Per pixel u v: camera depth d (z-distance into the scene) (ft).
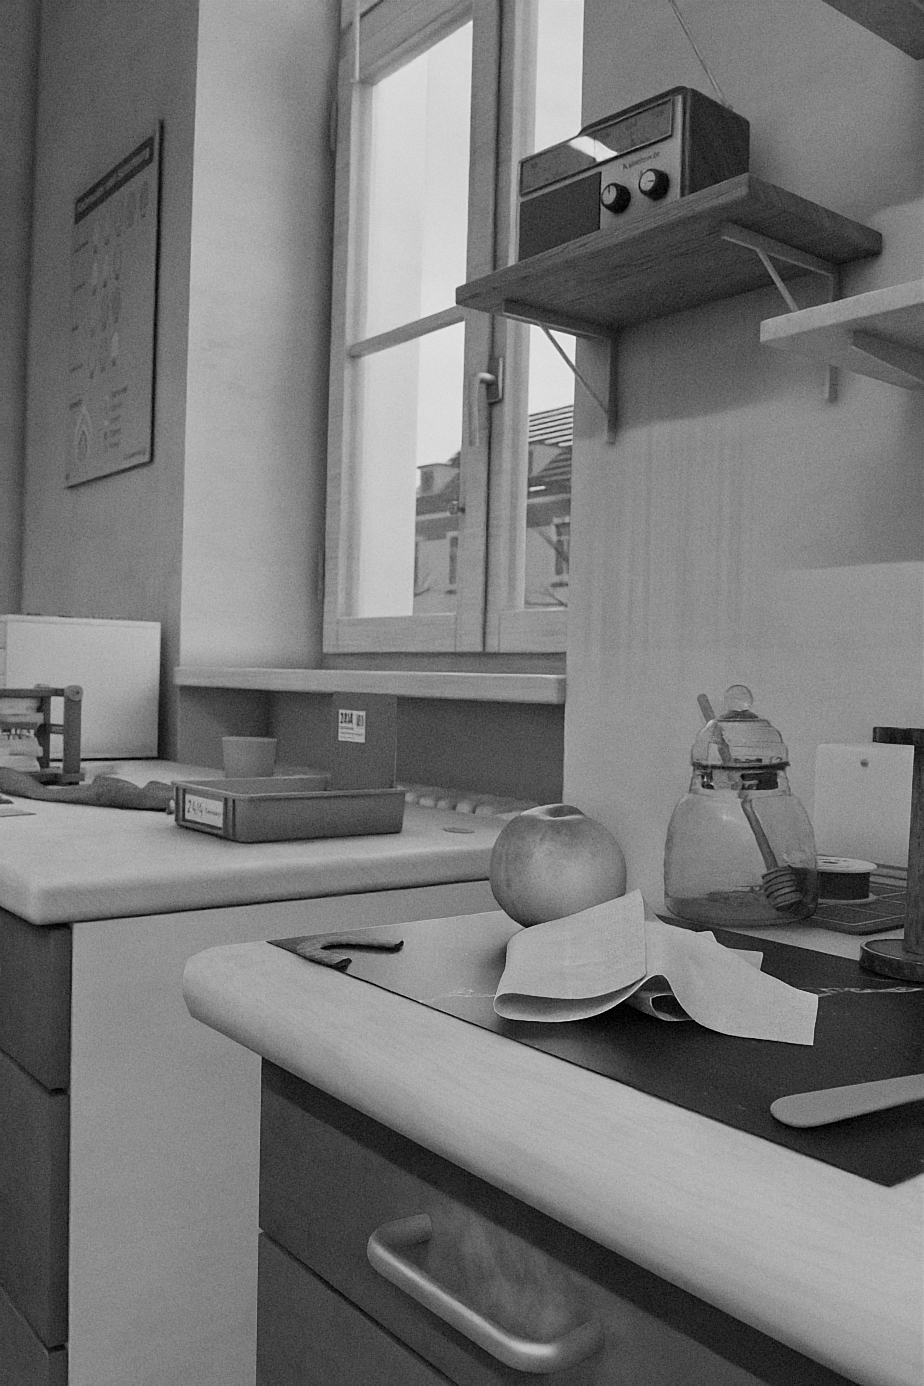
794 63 3.860
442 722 6.443
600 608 4.560
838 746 3.284
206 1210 3.467
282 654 8.012
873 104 3.625
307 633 8.126
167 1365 3.402
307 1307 2.066
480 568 6.631
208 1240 3.473
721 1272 1.154
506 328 6.547
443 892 3.970
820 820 3.321
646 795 4.360
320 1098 2.036
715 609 4.112
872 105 3.628
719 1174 1.217
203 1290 3.467
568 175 3.985
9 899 3.253
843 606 3.704
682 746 4.225
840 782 3.271
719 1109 1.386
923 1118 1.368
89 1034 3.236
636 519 4.414
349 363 7.897
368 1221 1.915
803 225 3.397
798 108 3.847
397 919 3.858
